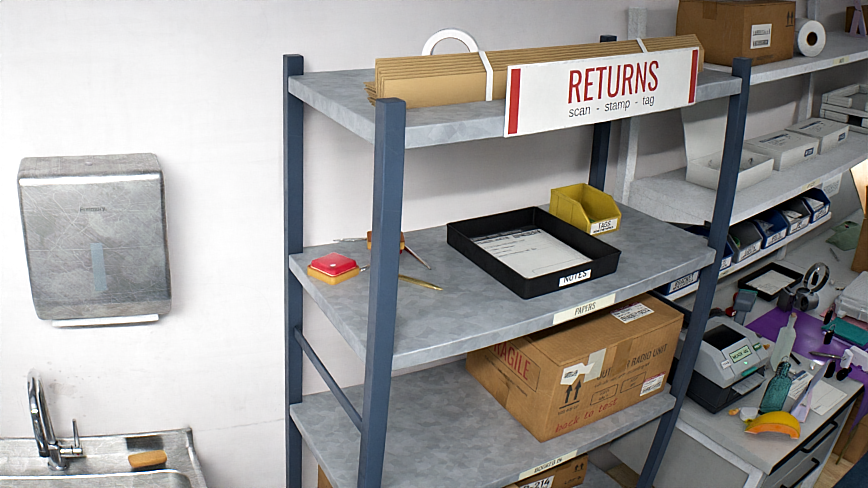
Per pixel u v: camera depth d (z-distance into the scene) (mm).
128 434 1440
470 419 1399
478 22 1648
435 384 1569
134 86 1414
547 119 1089
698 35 1619
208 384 1505
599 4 1766
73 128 1380
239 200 1498
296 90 1395
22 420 1368
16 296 1357
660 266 1266
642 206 1718
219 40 1462
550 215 1515
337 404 1503
